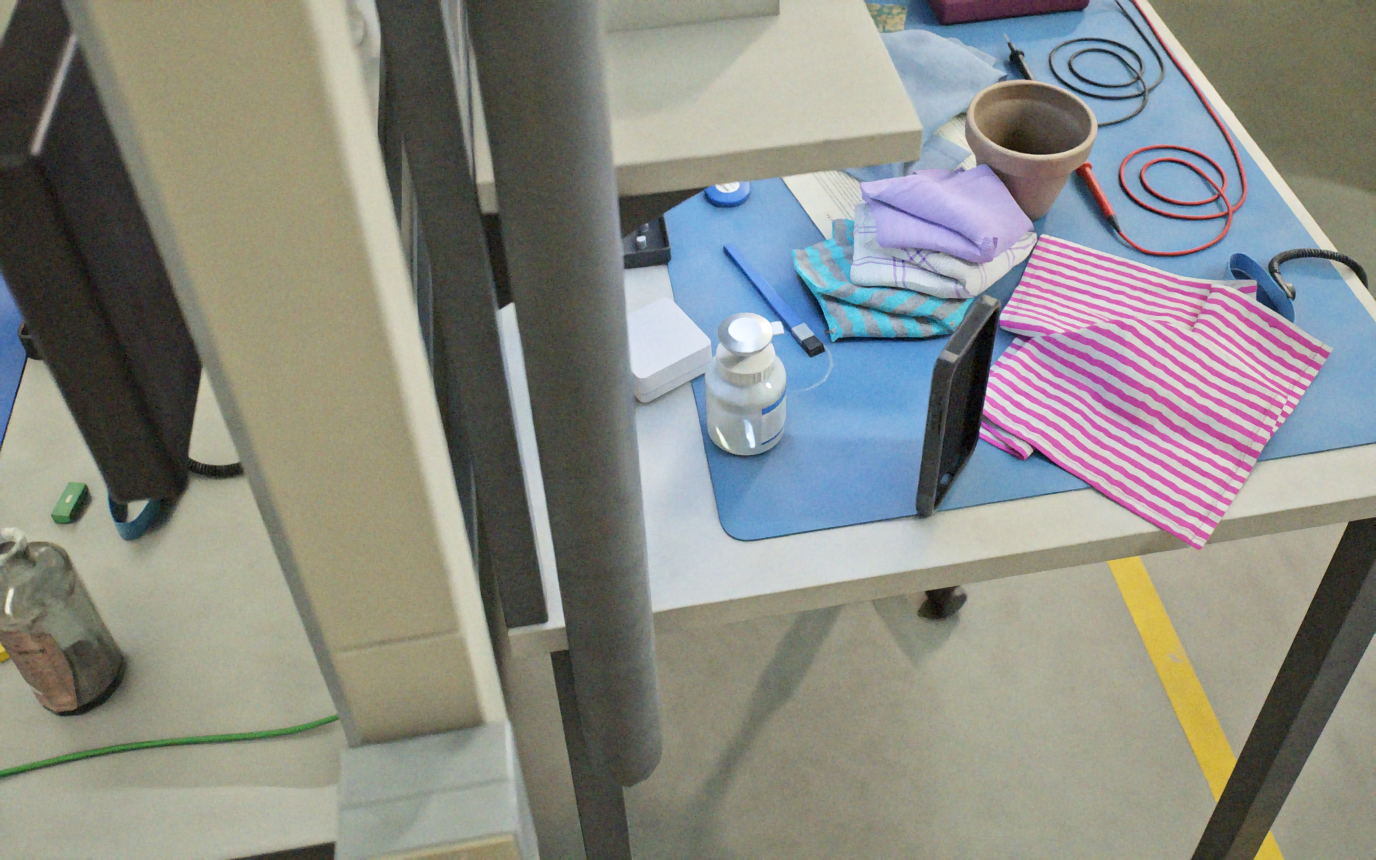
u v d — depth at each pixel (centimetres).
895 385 110.4
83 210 58.0
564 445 71.4
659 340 110.5
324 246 41.0
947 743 181.0
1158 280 119.0
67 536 100.6
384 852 55.4
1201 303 116.7
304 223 40.3
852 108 73.1
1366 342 113.3
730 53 77.2
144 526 100.4
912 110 72.9
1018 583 199.5
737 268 121.1
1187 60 144.8
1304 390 109.2
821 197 128.2
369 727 58.3
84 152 59.1
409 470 48.2
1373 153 274.0
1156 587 198.6
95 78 50.5
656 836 172.2
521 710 185.4
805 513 101.0
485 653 62.0
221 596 96.5
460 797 57.1
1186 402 106.3
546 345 66.5
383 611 53.2
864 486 102.8
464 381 77.8
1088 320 113.8
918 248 114.1
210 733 88.7
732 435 103.6
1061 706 184.8
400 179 120.8
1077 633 193.1
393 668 55.8
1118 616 195.1
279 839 83.4
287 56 36.6
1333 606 116.9
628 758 92.9
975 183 118.2
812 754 180.1
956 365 90.2
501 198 61.9
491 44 55.6
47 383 112.1
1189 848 170.1
